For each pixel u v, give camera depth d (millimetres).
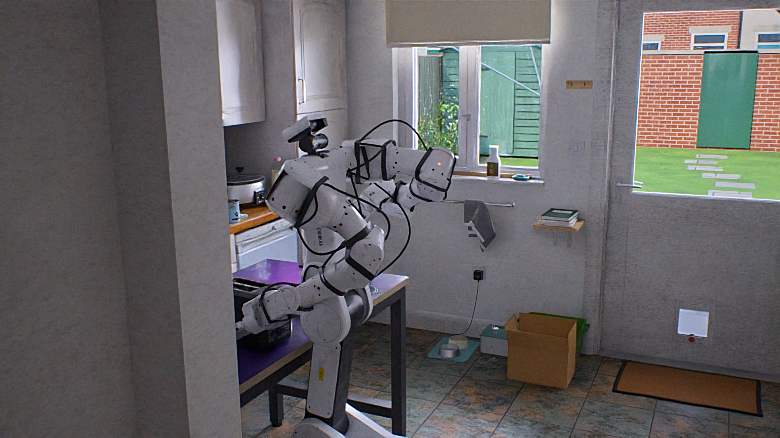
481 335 4263
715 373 3976
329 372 2286
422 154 2300
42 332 843
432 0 4148
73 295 880
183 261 922
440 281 4560
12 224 795
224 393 1024
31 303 826
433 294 4599
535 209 4214
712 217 3906
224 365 1019
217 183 971
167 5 859
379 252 1991
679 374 3949
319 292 2077
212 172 960
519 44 3991
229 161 4279
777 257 3815
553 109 4056
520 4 3950
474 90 4298
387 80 4432
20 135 795
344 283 2052
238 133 4212
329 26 4267
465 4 4075
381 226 4653
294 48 3949
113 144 913
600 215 4068
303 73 4054
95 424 929
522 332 3793
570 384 3858
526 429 3394
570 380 3905
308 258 2206
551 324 3994
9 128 783
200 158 936
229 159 4276
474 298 4488
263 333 2247
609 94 3917
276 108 4072
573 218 4001
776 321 3880
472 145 4371
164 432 981
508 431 3378
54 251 849
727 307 3977
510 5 3973
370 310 2346
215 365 1000
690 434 3336
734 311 3966
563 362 3778
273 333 2275
